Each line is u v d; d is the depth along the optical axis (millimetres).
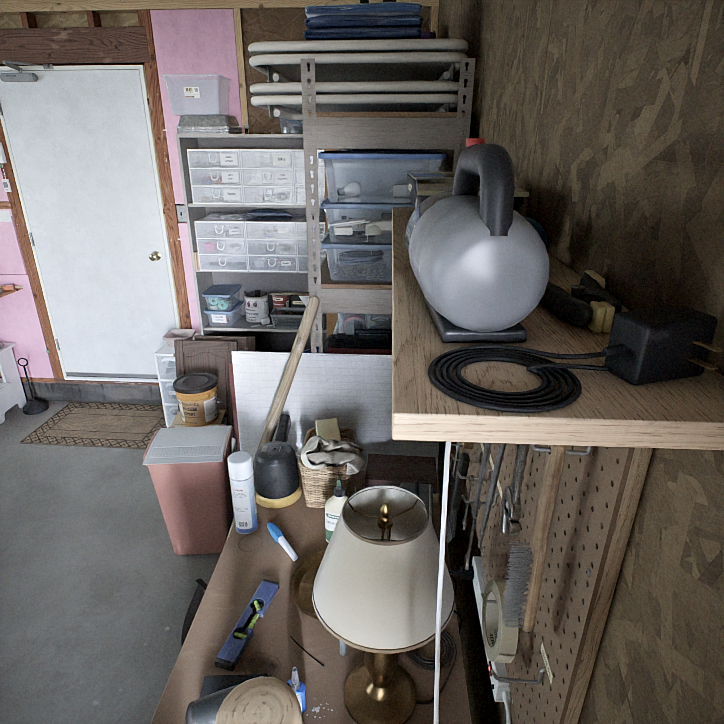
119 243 3436
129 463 3189
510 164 367
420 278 425
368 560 774
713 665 360
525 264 377
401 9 1362
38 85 3077
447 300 391
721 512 357
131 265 3492
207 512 2369
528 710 721
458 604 1555
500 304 389
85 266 3513
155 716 968
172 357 3275
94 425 3605
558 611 612
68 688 1864
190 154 2892
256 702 176
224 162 2888
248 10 2878
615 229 538
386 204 1493
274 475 1492
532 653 711
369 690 984
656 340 327
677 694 403
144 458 2223
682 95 418
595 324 433
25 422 3651
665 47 446
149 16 2903
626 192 515
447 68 1665
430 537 811
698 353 343
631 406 314
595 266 588
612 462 478
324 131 1418
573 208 664
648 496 457
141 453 3293
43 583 2311
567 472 595
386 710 960
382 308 1610
